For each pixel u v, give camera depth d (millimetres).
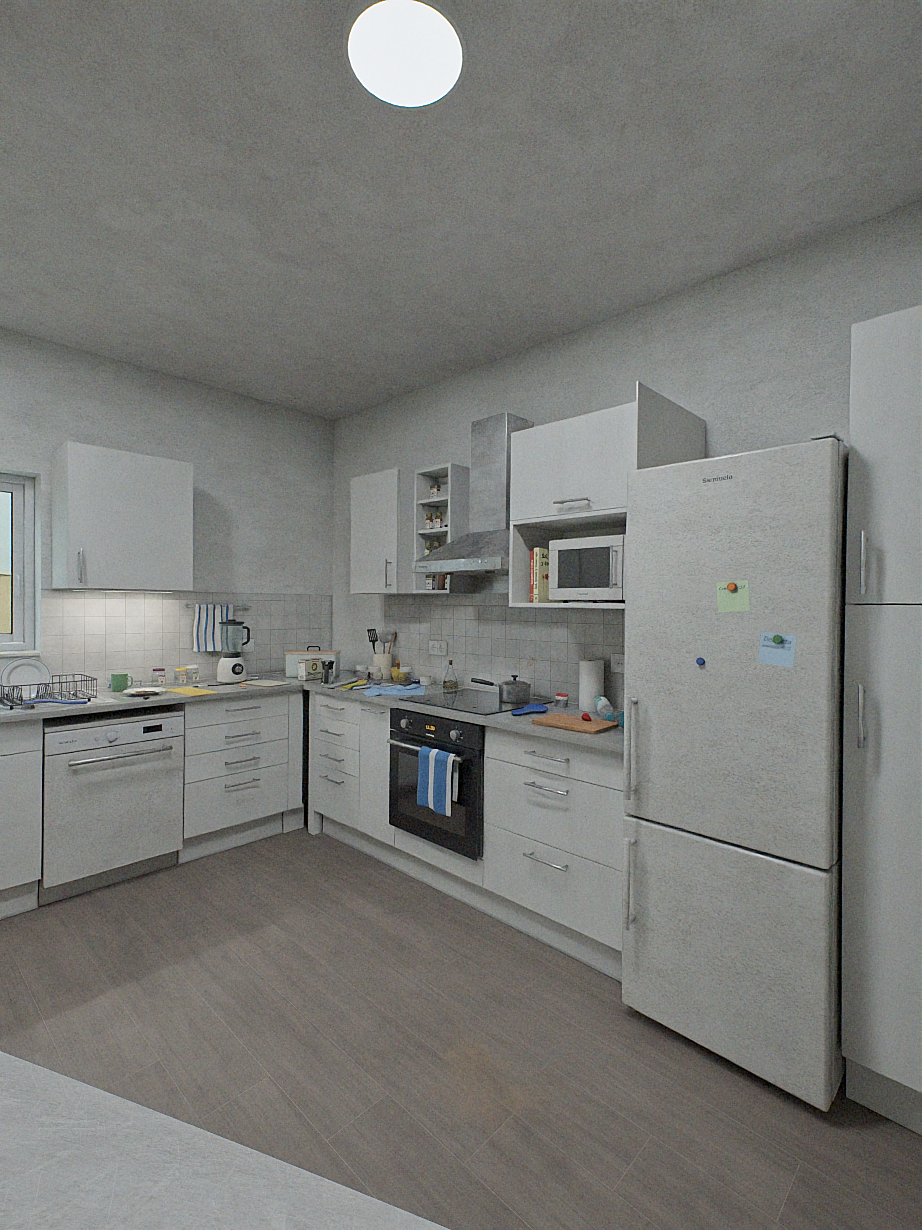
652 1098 1674
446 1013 2002
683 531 1847
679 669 1857
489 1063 1790
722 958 1770
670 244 2221
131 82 1565
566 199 1980
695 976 1826
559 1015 1999
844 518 1663
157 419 3490
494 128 1692
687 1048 1862
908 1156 1521
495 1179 1437
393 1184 1423
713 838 1811
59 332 3010
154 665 3489
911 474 1534
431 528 3432
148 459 3148
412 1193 1402
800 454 1622
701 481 1809
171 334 3008
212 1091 1685
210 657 3727
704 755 1803
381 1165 1470
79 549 2927
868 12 1372
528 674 3104
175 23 1407
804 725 1616
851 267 2118
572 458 2432
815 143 1746
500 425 2948
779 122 1671
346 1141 1533
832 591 1578
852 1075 1684
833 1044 1633
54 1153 445
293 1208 465
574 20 1386
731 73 1520
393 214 2063
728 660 1754
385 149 1773
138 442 3418
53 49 1480
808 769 1610
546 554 2697
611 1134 1561
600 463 2341
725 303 2417
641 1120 1604
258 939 2428
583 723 2343
